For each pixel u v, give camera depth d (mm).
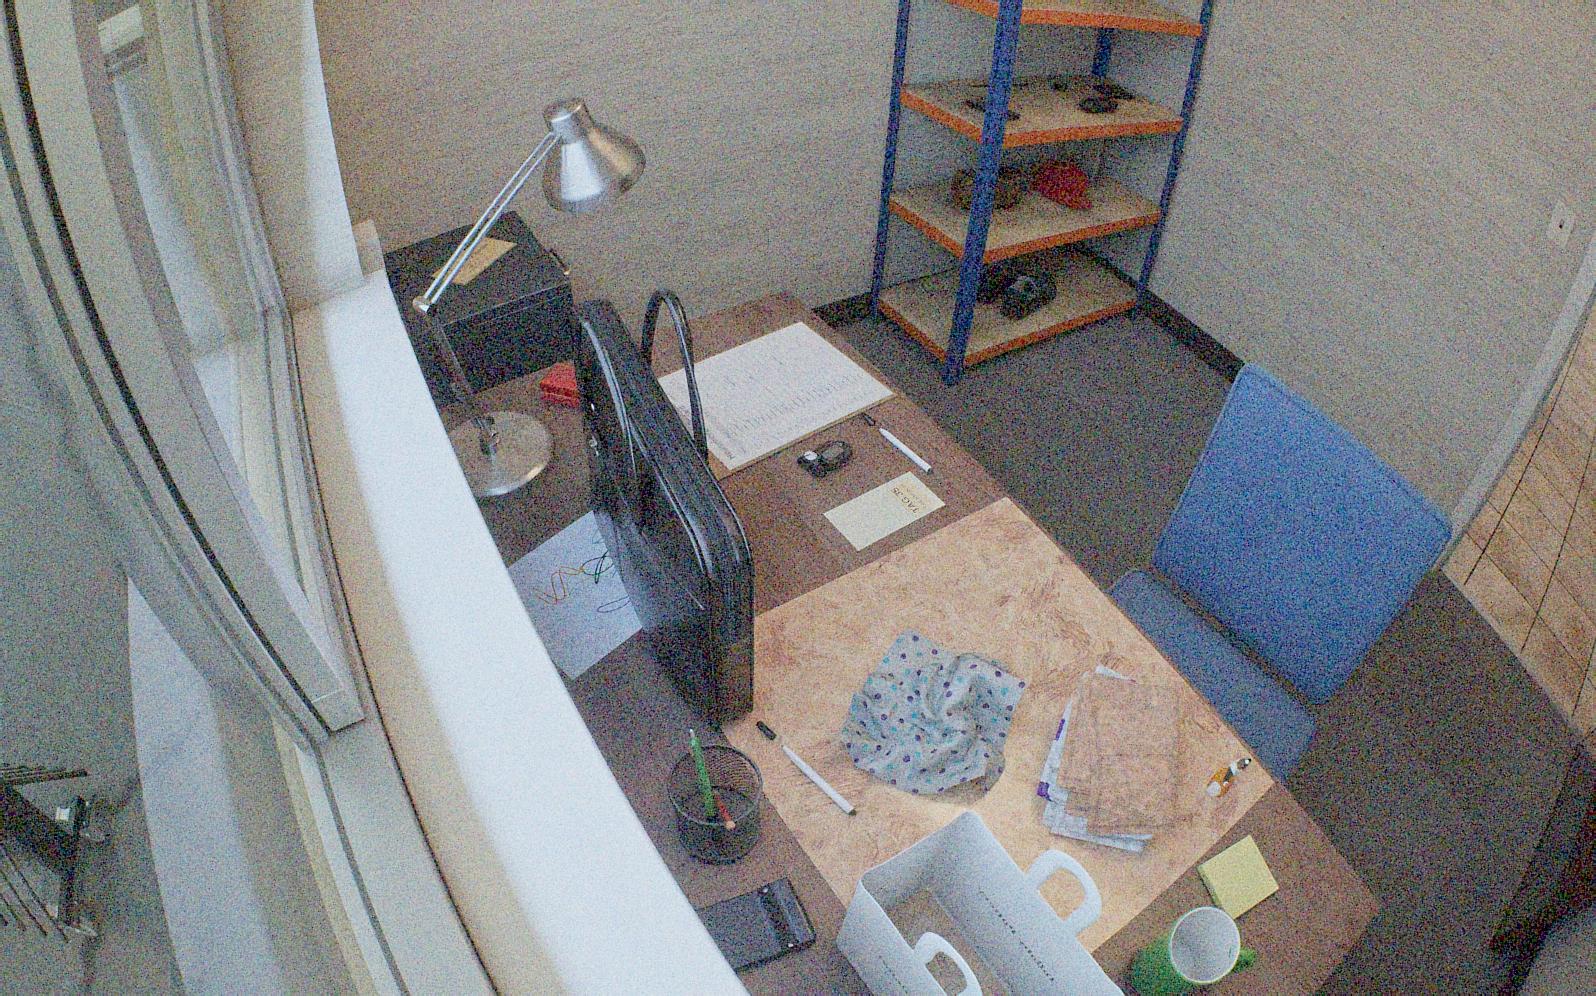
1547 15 945
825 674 909
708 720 843
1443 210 1567
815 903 734
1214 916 627
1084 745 787
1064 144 2579
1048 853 526
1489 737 1588
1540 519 2198
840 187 2249
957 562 1020
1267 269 2241
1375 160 1705
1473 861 1348
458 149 1601
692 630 752
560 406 1194
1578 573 2005
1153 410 2423
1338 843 1449
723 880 747
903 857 597
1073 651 934
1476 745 1577
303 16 647
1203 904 714
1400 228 1729
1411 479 1998
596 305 880
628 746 842
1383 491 957
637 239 2028
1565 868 1056
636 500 736
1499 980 1104
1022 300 2485
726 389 1220
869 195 2322
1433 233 1631
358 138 1444
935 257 2640
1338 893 700
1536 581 1978
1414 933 1257
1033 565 1020
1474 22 1172
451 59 1443
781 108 1971
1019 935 607
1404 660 1784
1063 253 2857
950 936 709
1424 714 1662
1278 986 636
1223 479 1190
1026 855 765
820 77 1958
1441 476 1886
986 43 2123
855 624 955
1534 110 1140
